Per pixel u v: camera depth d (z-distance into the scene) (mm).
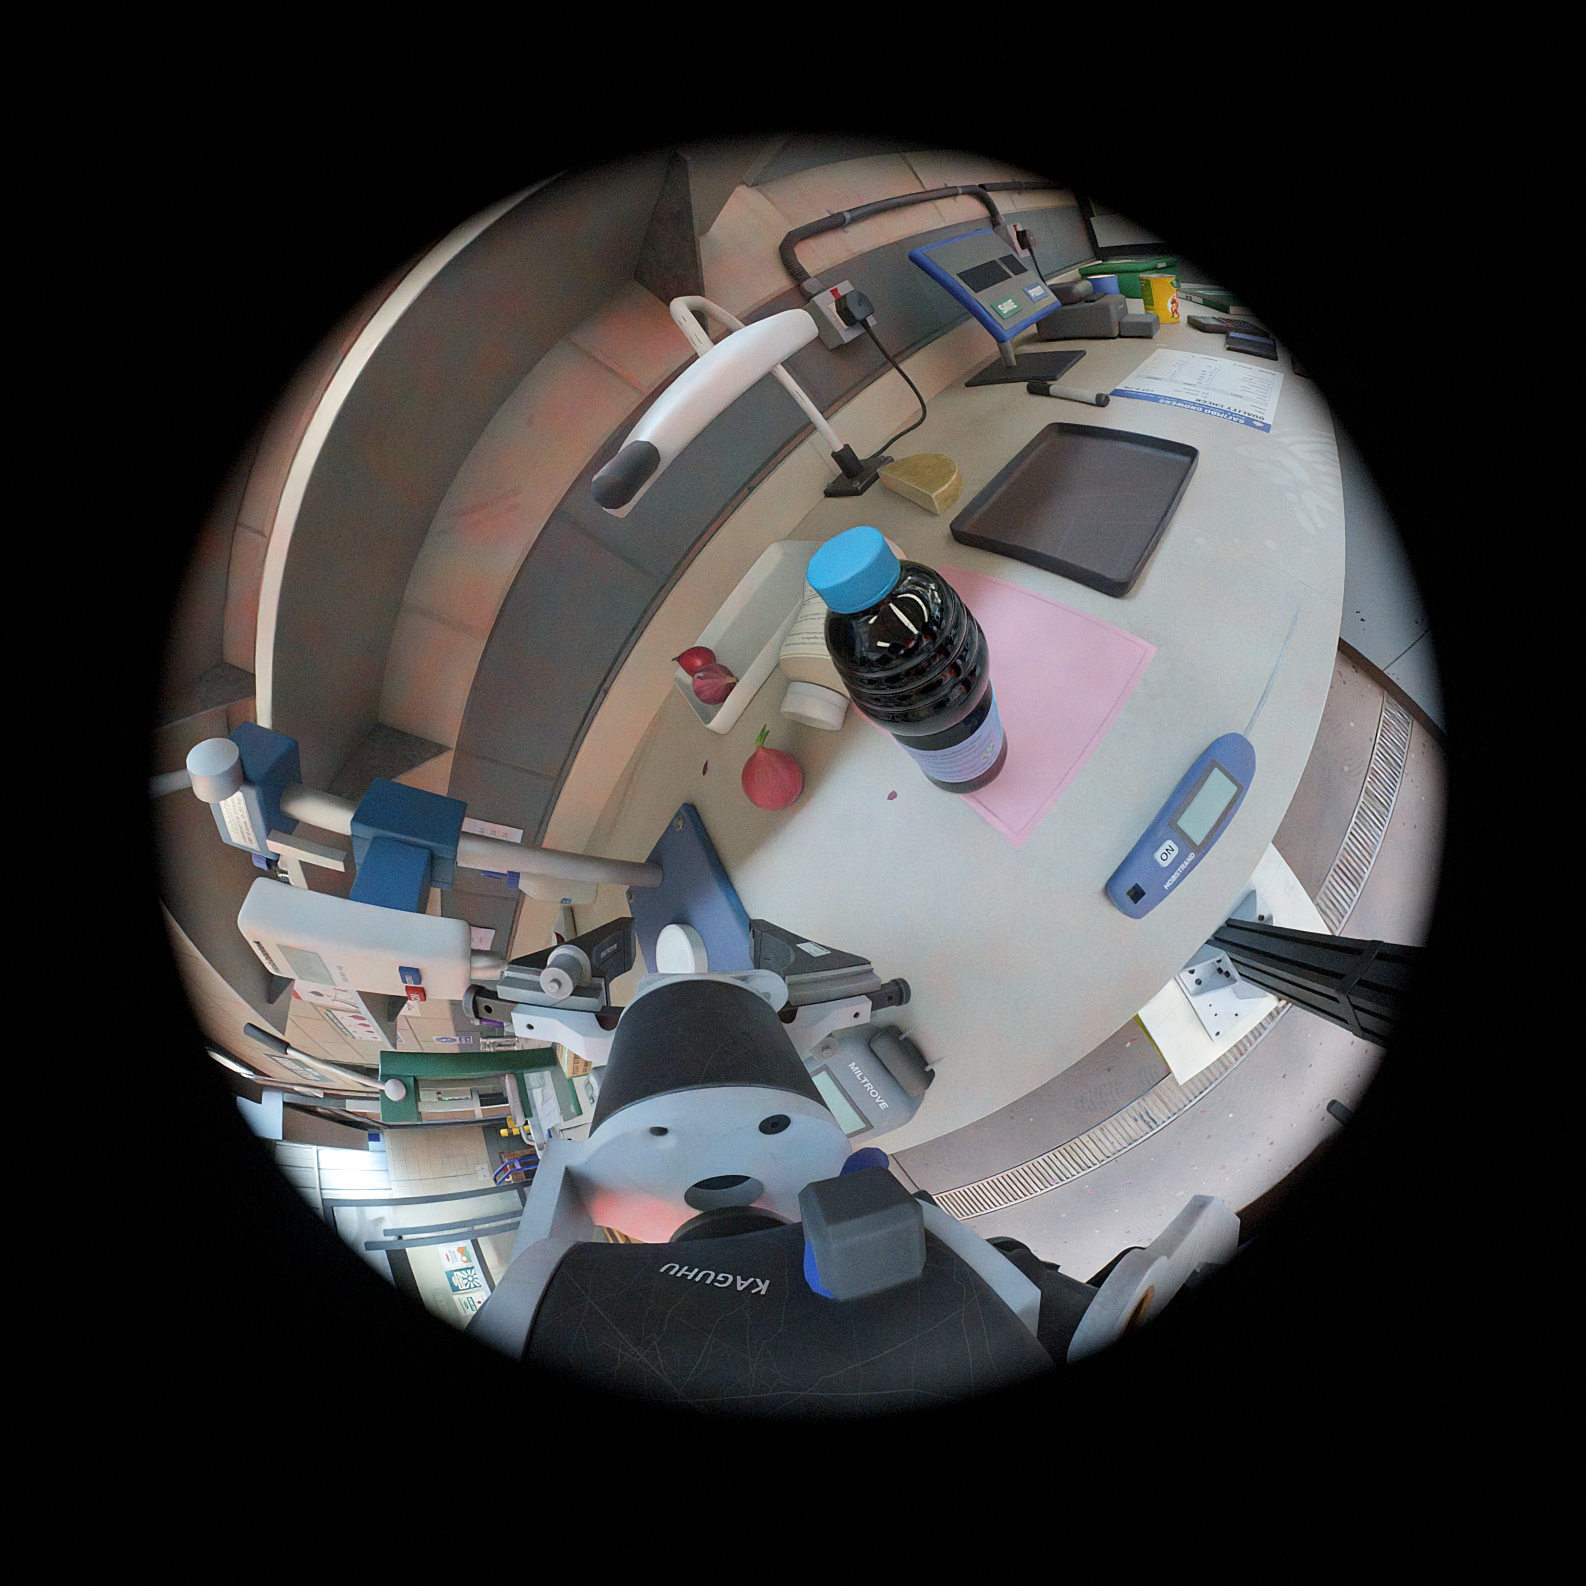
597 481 78
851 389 313
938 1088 140
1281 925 145
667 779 432
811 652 235
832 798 257
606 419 224
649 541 364
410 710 283
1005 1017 137
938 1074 145
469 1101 283
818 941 228
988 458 239
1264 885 186
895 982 124
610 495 84
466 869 472
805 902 245
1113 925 117
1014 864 163
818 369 272
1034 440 186
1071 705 159
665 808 415
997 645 200
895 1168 659
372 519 88
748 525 399
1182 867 90
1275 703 68
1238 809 82
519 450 194
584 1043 68
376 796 128
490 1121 2052
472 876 489
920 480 256
